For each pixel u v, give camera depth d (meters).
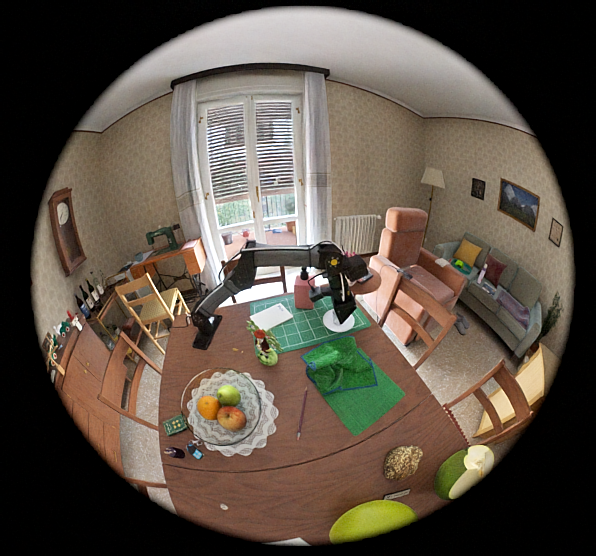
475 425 0.428
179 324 0.644
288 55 0.629
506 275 1.061
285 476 0.205
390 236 1.339
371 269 1.387
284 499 0.137
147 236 1.302
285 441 0.298
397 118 1.565
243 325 0.660
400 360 0.484
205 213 1.668
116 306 1.223
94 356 0.461
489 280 1.247
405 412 0.326
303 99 1.242
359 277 0.510
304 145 1.601
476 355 0.982
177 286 1.961
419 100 1.123
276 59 0.687
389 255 1.419
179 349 0.531
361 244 2.471
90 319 0.581
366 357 0.515
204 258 1.741
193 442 0.244
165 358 0.483
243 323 0.670
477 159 1.106
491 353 0.909
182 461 0.174
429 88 0.706
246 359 0.527
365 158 1.864
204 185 1.558
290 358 0.534
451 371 0.962
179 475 0.123
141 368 0.503
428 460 0.161
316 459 0.252
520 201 0.672
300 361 0.524
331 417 0.357
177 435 0.247
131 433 0.403
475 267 1.574
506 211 0.973
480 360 0.916
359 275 0.504
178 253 1.382
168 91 0.606
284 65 0.797
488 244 1.322
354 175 1.965
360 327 0.628
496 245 1.295
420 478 0.117
